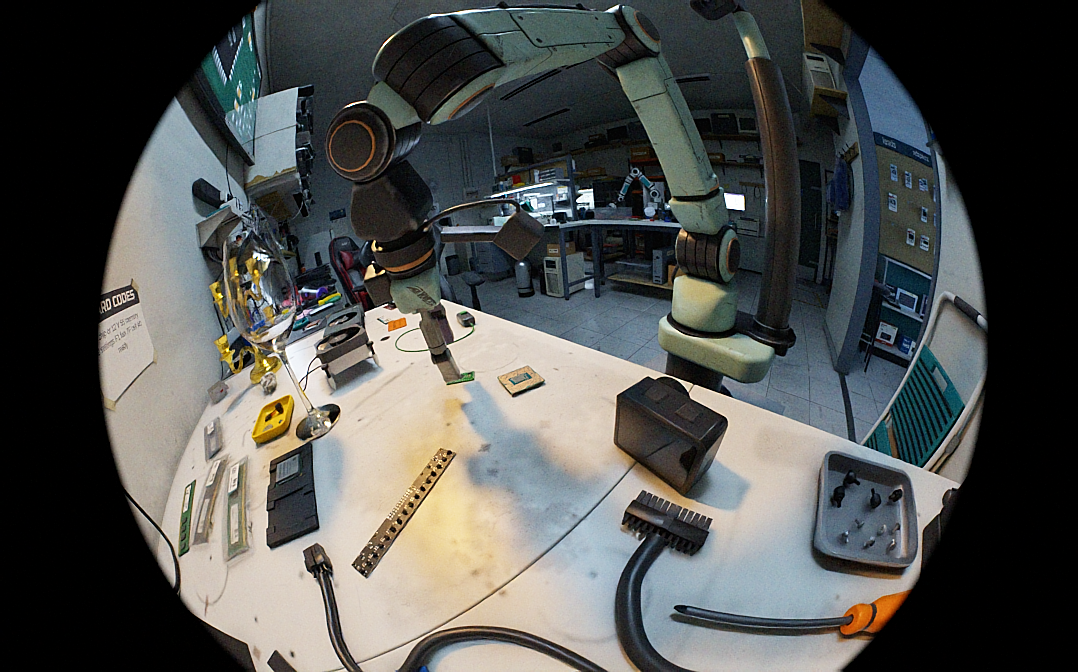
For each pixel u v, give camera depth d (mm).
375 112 84
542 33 87
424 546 129
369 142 91
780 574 72
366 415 253
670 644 62
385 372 336
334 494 158
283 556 92
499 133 4813
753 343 291
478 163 4879
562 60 120
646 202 2918
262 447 193
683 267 332
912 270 617
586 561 119
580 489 166
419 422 241
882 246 902
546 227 2595
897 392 323
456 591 103
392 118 89
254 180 683
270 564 80
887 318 1042
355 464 190
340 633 59
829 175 2003
